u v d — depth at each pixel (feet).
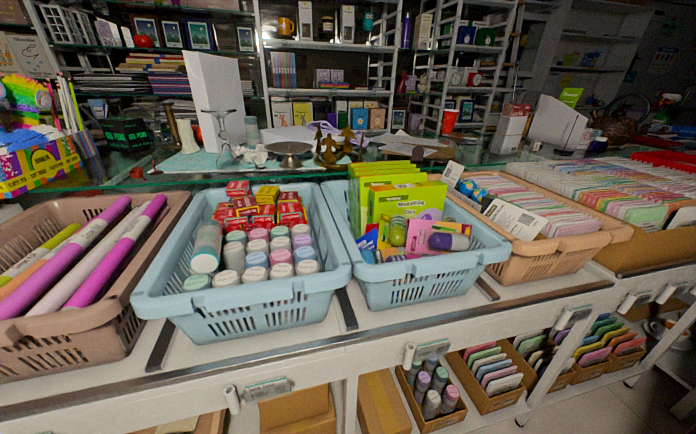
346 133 2.996
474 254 1.551
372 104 7.131
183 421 2.685
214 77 2.877
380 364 1.706
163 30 5.341
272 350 1.452
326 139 2.569
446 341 1.764
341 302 1.785
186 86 5.492
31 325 1.043
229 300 1.211
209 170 2.527
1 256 1.619
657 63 11.677
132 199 2.159
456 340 1.809
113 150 3.059
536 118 4.361
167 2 4.923
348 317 1.675
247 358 1.408
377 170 2.285
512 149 3.453
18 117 2.256
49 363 1.287
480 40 6.589
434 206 2.073
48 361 1.334
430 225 1.673
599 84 11.183
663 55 11.560
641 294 2.207
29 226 1.824
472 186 2.504
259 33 5.269
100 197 2.106
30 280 1.265
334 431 2.416
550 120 4.140
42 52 4.640
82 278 1.383
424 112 7.841
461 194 2.373
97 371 1.370
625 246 2.011
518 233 1.879
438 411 2.928
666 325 3.726
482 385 2.894
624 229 1.873
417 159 2.993
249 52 5.895
